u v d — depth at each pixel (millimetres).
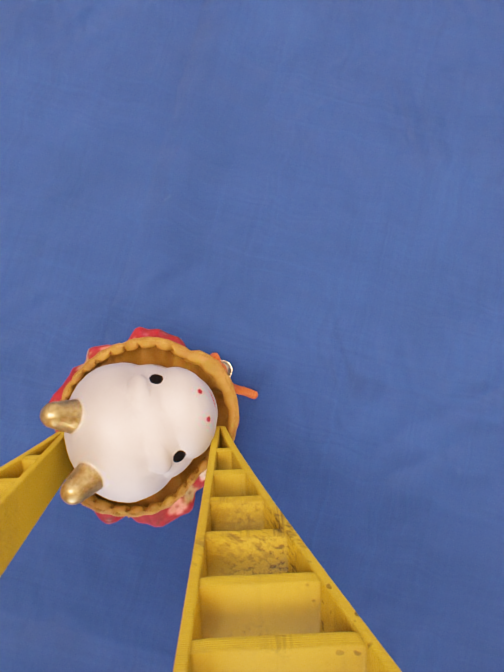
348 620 79
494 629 212
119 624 209
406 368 226
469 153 240
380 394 224
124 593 210
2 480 128
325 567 214
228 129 237
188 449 145
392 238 233
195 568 91
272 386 223
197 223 231
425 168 238
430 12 249
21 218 230
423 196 236
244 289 228
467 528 217
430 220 235
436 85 244
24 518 127
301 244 232
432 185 237
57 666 206
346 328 227
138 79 240
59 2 244
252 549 102
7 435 217
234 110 239
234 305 227
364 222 234
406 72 244
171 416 143
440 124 241
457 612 213
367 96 242
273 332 226
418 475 220
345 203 235
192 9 245
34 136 235
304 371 224
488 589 214
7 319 224
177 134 233
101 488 142
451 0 250
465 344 228
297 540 99
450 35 247
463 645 211
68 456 159
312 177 236
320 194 235
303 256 231
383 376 225
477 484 220
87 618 209
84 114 237
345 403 223
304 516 216
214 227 232
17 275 226
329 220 234
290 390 223
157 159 234
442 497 219
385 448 221
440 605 213
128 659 207
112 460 138
